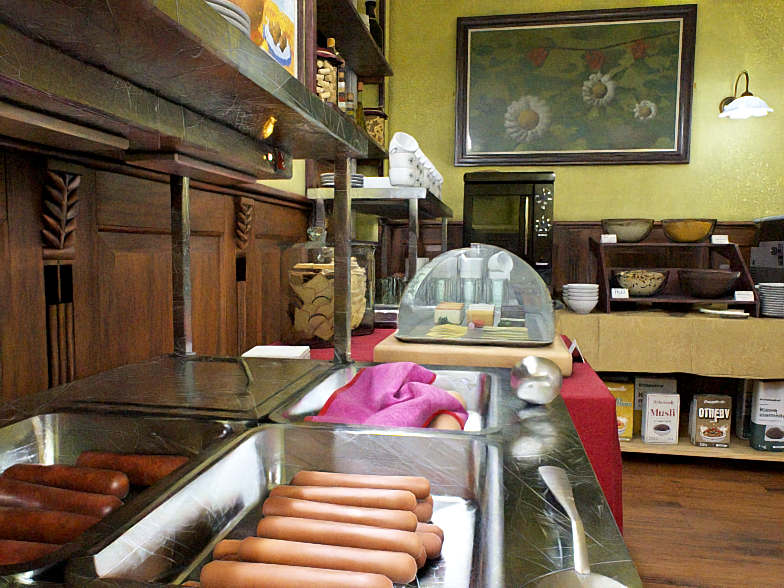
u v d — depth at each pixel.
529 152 3.478
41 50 0.441
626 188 3.417
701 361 2.539
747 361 2.512
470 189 2.917
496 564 0.366
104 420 0.677
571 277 3.478
